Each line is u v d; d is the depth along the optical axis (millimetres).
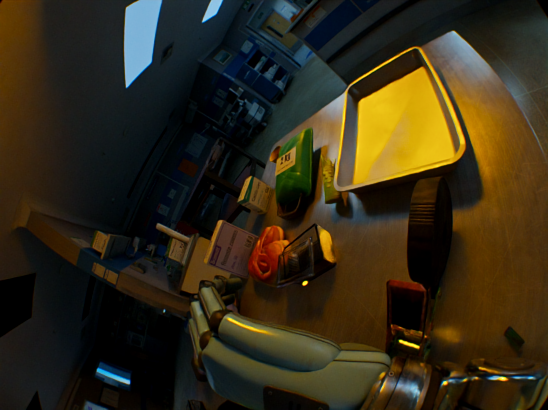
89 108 1259
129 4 787
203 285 148
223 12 3043
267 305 400
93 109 1343
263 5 5378
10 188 450
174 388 2924
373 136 331
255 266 429
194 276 1566
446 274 145
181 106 5574
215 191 2234
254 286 479
